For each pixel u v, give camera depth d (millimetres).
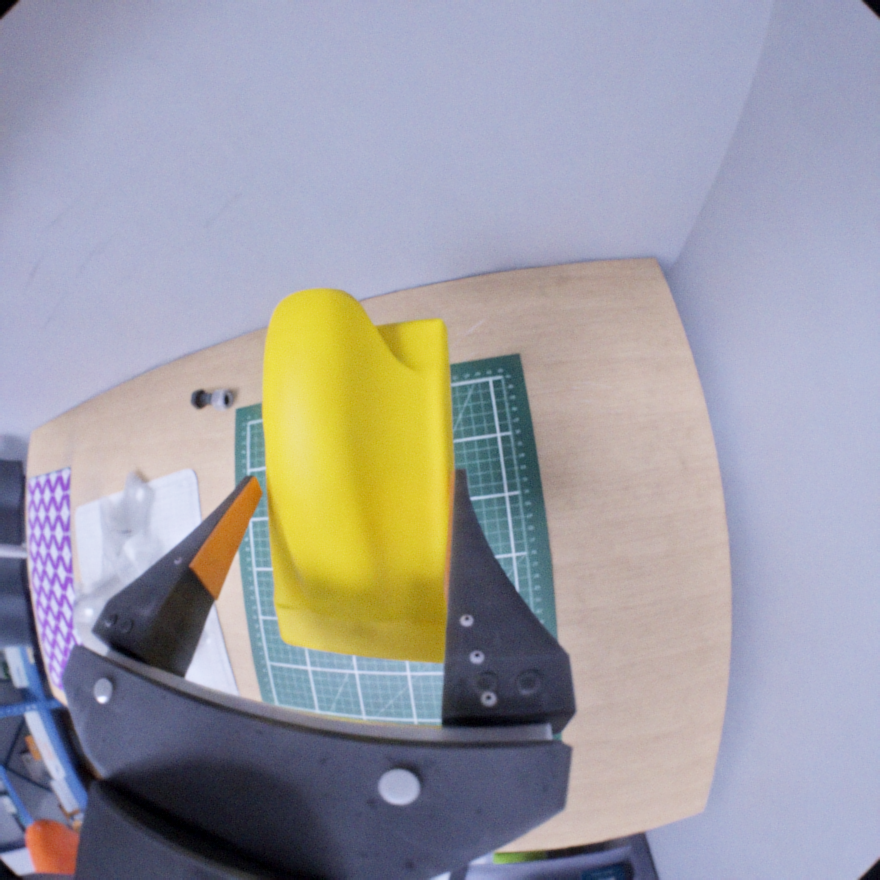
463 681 60
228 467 376
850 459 140
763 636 230
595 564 293
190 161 173
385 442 114
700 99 143
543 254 340
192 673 335
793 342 187
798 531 198
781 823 92
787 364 199
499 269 362
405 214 275
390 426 116
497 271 365
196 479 379
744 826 138
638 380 314
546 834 234
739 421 283
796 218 142
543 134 200
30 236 151
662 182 233
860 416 128
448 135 201
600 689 267
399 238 303
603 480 305
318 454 97
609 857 358
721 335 289
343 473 101
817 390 169
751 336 240
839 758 76
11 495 504
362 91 158
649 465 299
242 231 256
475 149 214
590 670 273
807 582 180
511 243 322
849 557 135
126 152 140
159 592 79
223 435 386
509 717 55
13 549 462
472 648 66
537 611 291
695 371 305
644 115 171
